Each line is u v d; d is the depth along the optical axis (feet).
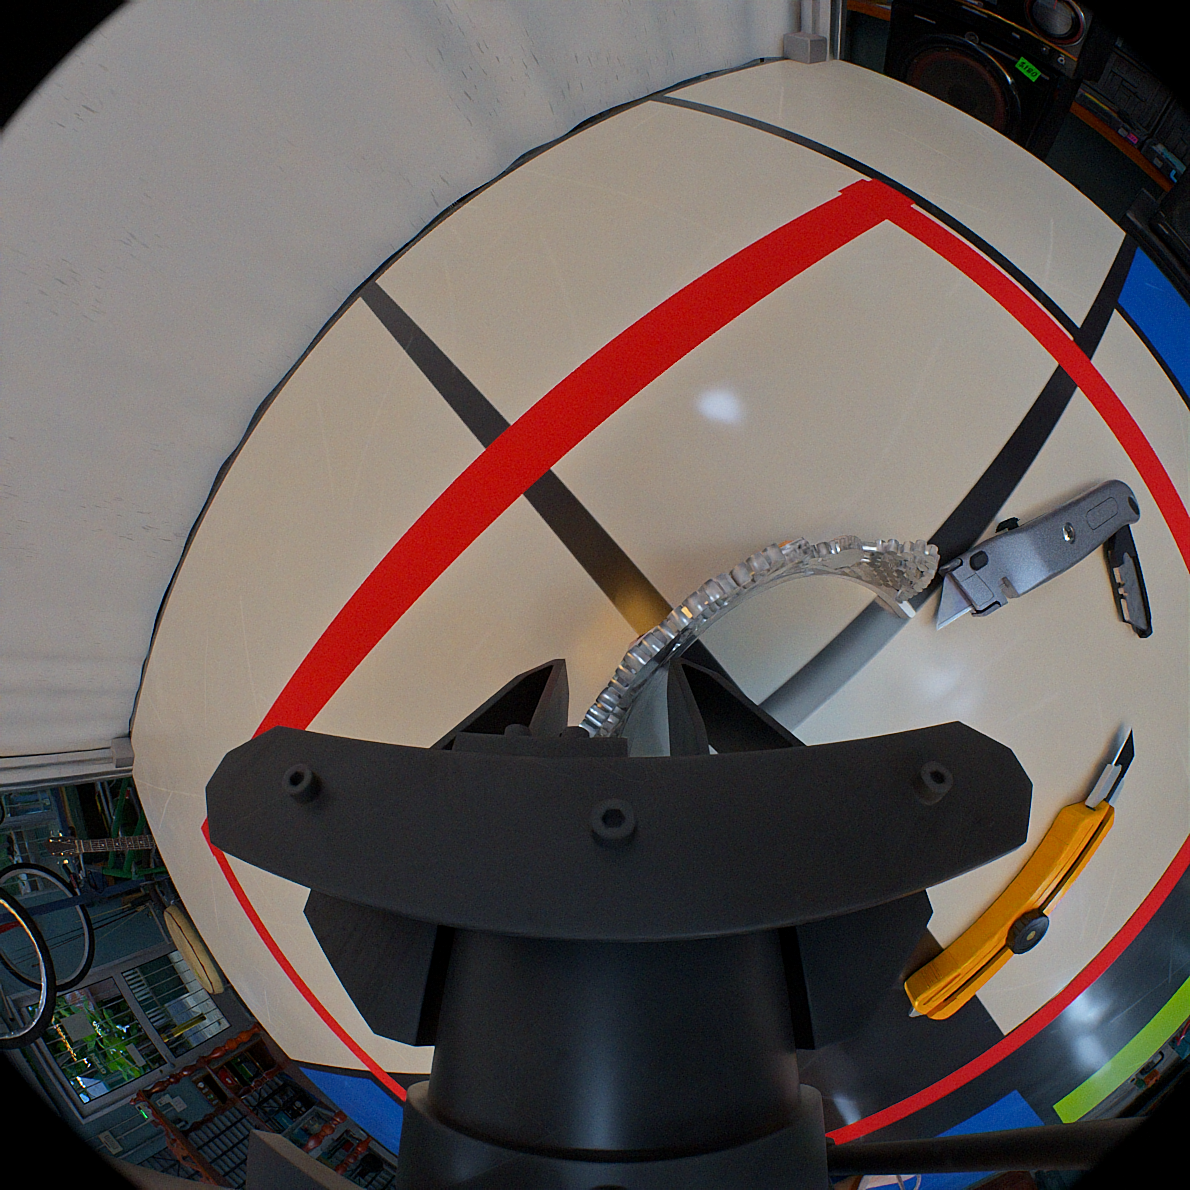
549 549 0.618
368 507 0.726
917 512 0.486
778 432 0.548
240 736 0.808
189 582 0.955
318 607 0.741
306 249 0.659
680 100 0.674
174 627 0.978
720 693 0.321
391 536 0.701
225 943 0.868
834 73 0.555
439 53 0.370
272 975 0.771
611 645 0.581
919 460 0.489
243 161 0.352
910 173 0.495
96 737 0.978
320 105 0.351
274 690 0.769
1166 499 0.309
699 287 0.598
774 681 0.521
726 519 0.557
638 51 0.541
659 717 0.555
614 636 0.581
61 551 0.552
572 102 0.668
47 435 0.367
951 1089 0.260
